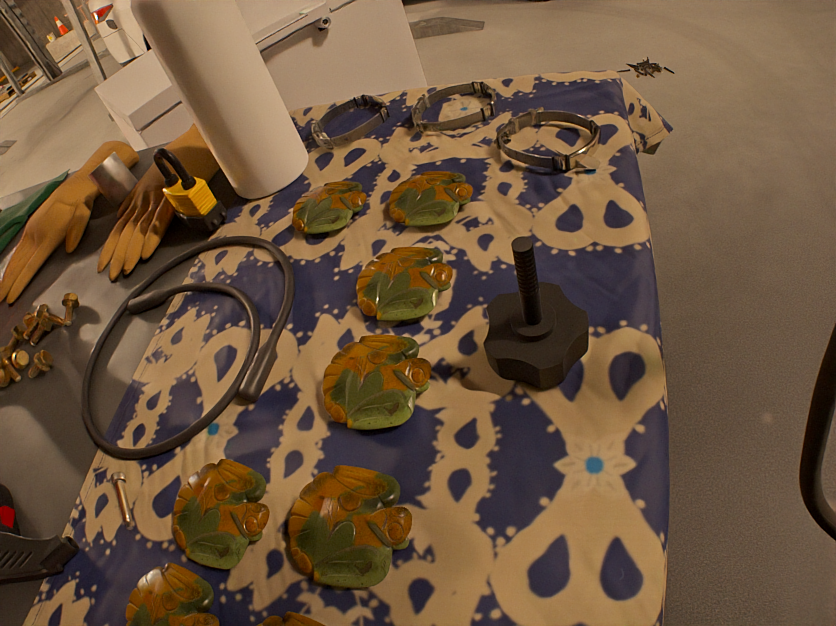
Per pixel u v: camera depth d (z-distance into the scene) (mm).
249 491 239
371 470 233
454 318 285
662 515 189
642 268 267
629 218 291
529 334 234
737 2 2282
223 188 460
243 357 312
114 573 236
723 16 2201
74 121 4420
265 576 218
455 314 287
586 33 2357
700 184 1479
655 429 211
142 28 308
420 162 390
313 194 382
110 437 301
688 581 832
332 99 1210
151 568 234
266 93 372
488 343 243
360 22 1144
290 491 245
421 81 1353
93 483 280
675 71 1936
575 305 242
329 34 1112
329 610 201
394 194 354
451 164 378
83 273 450
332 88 1194
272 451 262
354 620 196
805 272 1163
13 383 377
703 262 1294
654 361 232
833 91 1594
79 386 344
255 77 358
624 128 351
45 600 233
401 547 206
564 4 2691
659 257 1351
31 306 449
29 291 472
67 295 404
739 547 835
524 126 379
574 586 181
